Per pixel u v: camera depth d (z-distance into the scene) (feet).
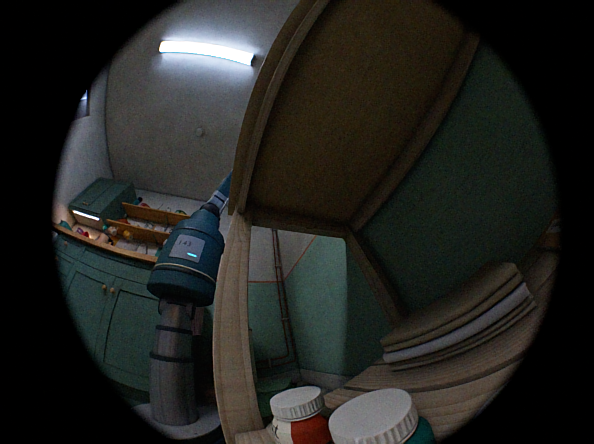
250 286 4.205
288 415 0.187
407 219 1.450
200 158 4.625
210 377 1.668
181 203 5.151
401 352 0.460
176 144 3.809
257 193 1.357
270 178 1.282
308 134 1.076
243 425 0.171
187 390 0.446
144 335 0.860
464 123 0.754
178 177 4.739
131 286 1.169
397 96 0.912
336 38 0.513
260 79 0.677
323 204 1.715
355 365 1.490
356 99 0.918
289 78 0.719
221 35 1.654
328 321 2.335
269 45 2.468
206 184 5.500
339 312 2.149
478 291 0.285
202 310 2.471
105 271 0.868
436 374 0.230
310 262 3.385
